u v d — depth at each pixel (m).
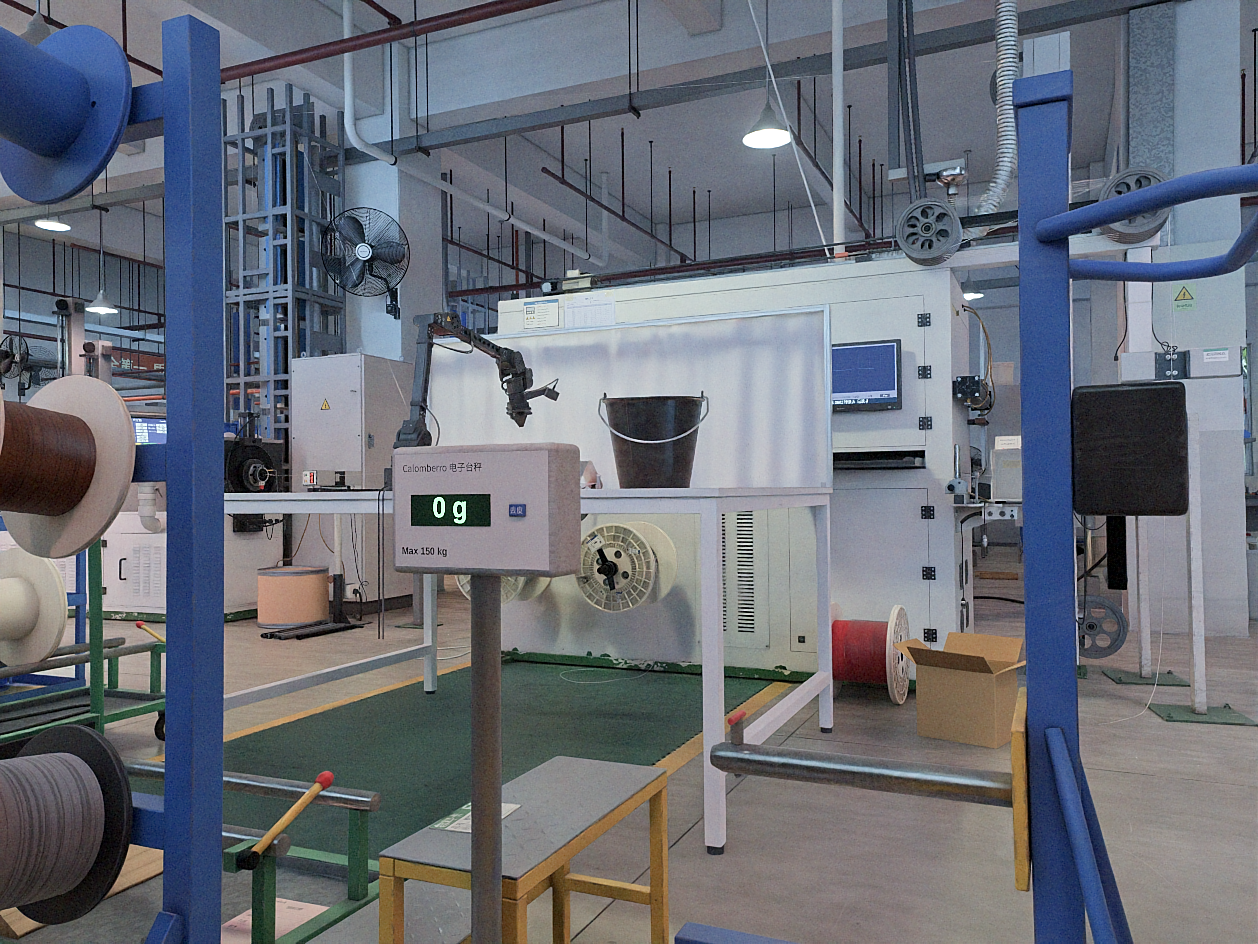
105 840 1.248
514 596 4.462
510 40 7.829
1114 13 5.805
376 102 8.072
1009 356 14.698
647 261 13.421
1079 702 3.922
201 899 1.233
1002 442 4.008
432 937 1.475
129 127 1.294
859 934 1.902
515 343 4.069
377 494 2.724
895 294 4.171
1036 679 1.043
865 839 2.408
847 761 1.207
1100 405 1.017
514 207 12.806
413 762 3.109
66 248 14.727
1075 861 0.988
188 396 1.234
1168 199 0.912
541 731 3.484
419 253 8.319
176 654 1.236
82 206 9.458
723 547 4.473
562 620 4.825
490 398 4.113
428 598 4.153
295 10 7.245
